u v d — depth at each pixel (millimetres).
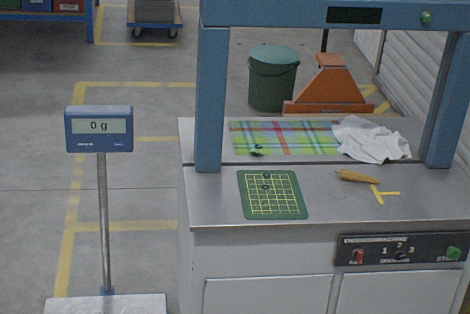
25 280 2550
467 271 1899
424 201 1819
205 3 1596
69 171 3243
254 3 1613
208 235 1689
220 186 1809
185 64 4516
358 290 1865
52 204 2995
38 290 2508
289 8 1634
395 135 2100
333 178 1889
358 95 3669
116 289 2544
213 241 1702
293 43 5025
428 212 1773
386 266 1841
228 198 1761
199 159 1833
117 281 2584
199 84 1716
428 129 1962
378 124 2208
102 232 2299
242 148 1998
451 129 1903
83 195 3074
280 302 1846
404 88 4016
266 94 3907
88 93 4014
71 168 3268
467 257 1868
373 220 1722
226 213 1701
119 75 4277
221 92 1731
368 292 1875
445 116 1876
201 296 1800
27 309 2418
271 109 3959
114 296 2400
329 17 1660
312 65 4670
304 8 1639
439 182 1913
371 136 2076
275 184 1834
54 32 4855
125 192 3121
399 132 2169
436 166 1968
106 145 2092
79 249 2735
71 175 3214
